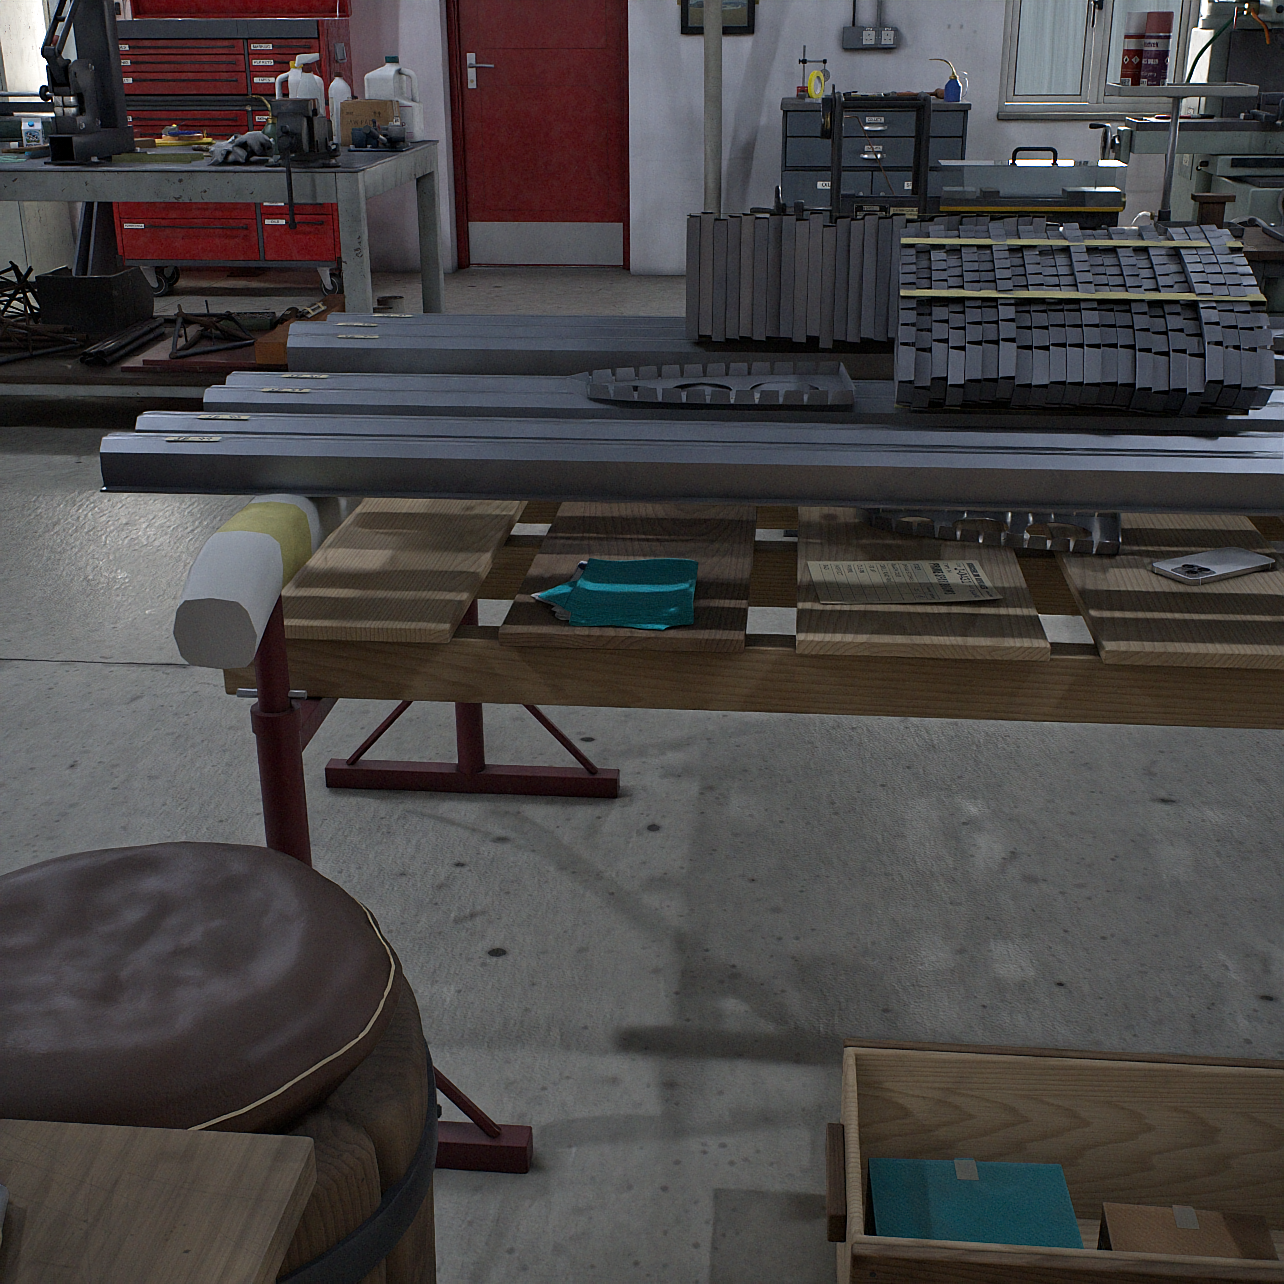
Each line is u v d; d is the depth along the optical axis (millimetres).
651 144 8154
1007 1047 1739
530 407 1931
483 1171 1917
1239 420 1857
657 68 8019
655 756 2980
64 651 3486
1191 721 1769
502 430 1803
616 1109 2024
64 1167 784
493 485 1721
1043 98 7954
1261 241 3994
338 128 5654
